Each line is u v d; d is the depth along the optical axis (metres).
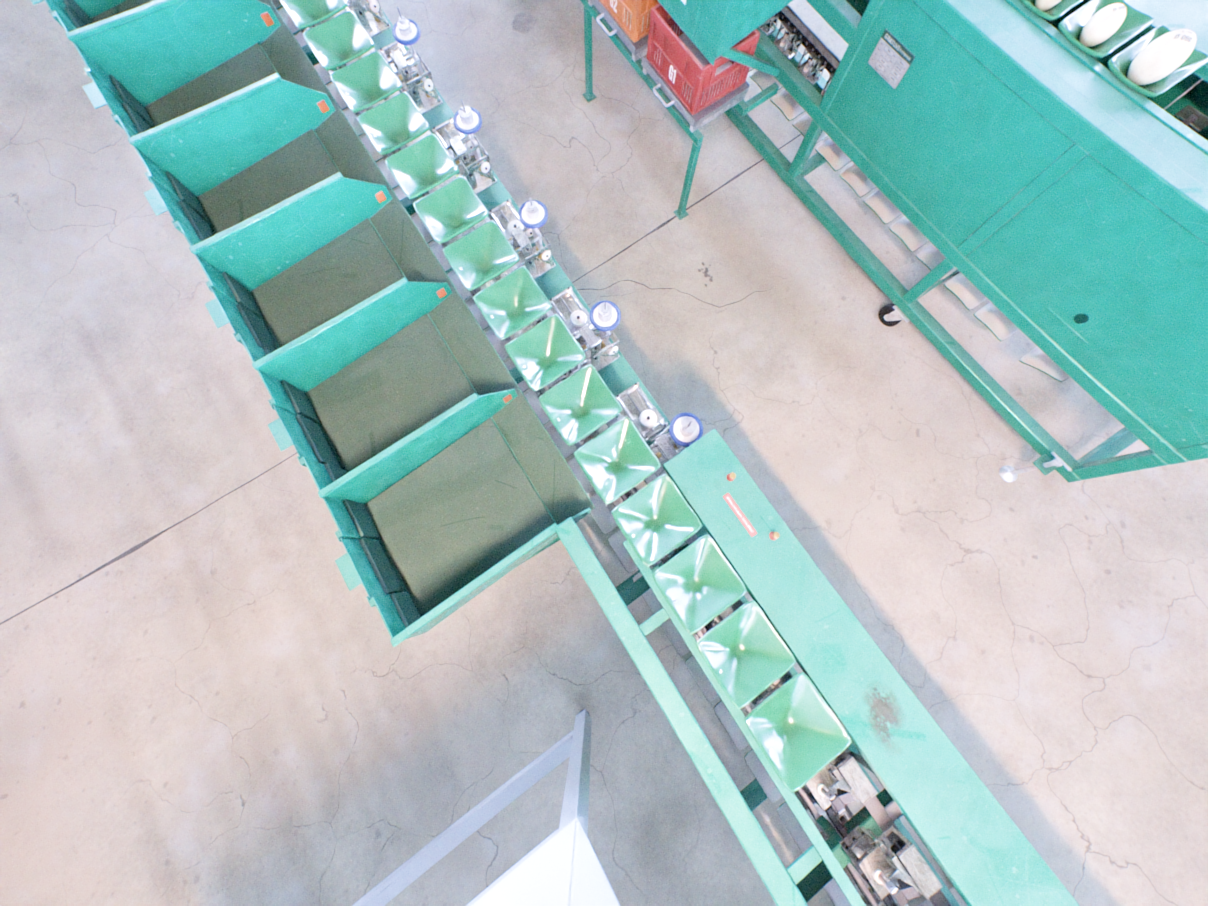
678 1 1.612
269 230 1.290
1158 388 1.430
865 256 1.987
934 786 0.905
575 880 0.747
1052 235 1.432
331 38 1.396
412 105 1.319
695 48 1.871
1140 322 1.382
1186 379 1.374
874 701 0.939
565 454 1.748
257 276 1.374
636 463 1.079
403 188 1.250
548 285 1.459
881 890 0.961
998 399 1.823
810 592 0.991
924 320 1.909
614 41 2.017
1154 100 1.449
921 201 1.681
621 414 1.346
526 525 1.185
